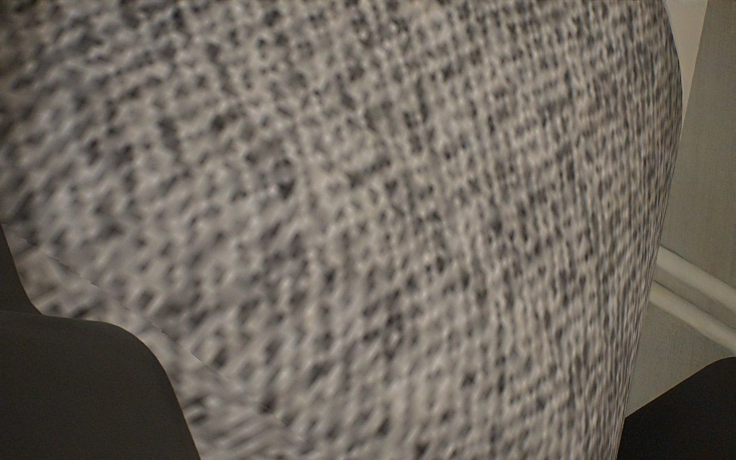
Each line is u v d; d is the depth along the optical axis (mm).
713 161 645
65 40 92
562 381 106
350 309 93
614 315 117
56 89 90
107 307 89
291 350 91
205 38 95
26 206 88
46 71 91
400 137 99
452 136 102
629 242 121
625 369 122
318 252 92
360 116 97
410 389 95
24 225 88
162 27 94
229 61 95
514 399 101
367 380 94
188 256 89
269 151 92
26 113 89
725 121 632
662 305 601
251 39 96
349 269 93
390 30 102
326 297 92
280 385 92
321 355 92
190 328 90
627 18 125
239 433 93
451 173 101
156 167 90
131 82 91
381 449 95
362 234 94
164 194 89
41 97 90
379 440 95
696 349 692
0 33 92
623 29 124
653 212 130
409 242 96
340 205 94
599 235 115
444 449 97
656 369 722
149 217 89
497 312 100
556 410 105
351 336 93
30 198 88
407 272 95
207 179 90
